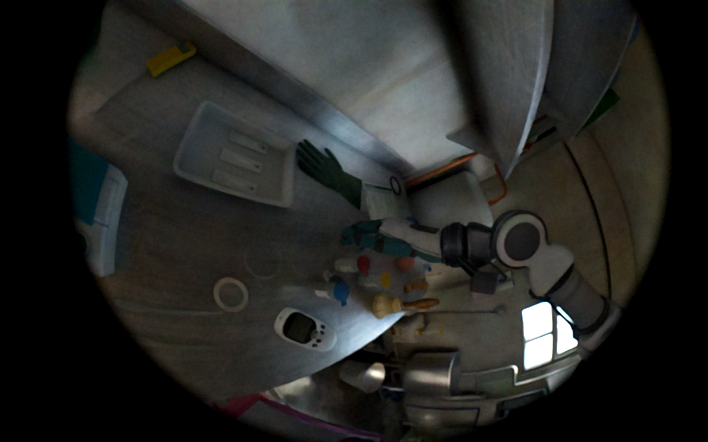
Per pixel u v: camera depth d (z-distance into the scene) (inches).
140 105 4.35
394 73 15.62
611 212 18.34
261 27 9.60
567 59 10.03
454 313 41.28
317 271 10.95
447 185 34.88
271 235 9.67
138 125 4.18
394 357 40.67
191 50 7.56
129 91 3.56
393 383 26.08
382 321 12.47
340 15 10.36
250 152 10.90
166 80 6.16
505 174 20.01
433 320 43.78
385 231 9.04
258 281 7.24
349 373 22.97
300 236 11.49
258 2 7.94
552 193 38.30
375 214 20.84
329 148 19.47
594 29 4.21
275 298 7.36
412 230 8.71
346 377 21.91
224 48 9.42
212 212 7.09
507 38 6.10
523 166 48.64
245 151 10.57
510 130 12.39
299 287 9.09
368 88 16.75
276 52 11.71
